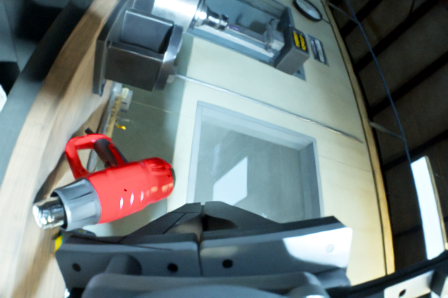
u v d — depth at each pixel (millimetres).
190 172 1210
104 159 429
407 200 3772
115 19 445
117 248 67
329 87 2053
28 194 258
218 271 68
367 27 5387
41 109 305
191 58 1527
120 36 567
